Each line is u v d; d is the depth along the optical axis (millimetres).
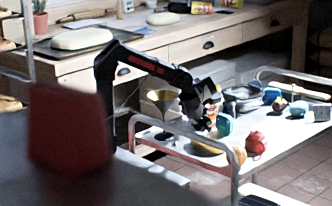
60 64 3007
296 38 4695
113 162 597
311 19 5561
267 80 4659
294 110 2429
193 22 3767
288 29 5675
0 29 3276
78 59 3081
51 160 587
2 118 711
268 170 3872
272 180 3746
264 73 4612
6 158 611
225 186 3686
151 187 548
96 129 566
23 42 3323
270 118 2447
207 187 3680
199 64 4309
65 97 560
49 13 3742
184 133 2058
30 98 592
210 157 2124
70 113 559
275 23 4336
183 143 2238
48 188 551
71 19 3799
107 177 568
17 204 526
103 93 1900
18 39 3335
